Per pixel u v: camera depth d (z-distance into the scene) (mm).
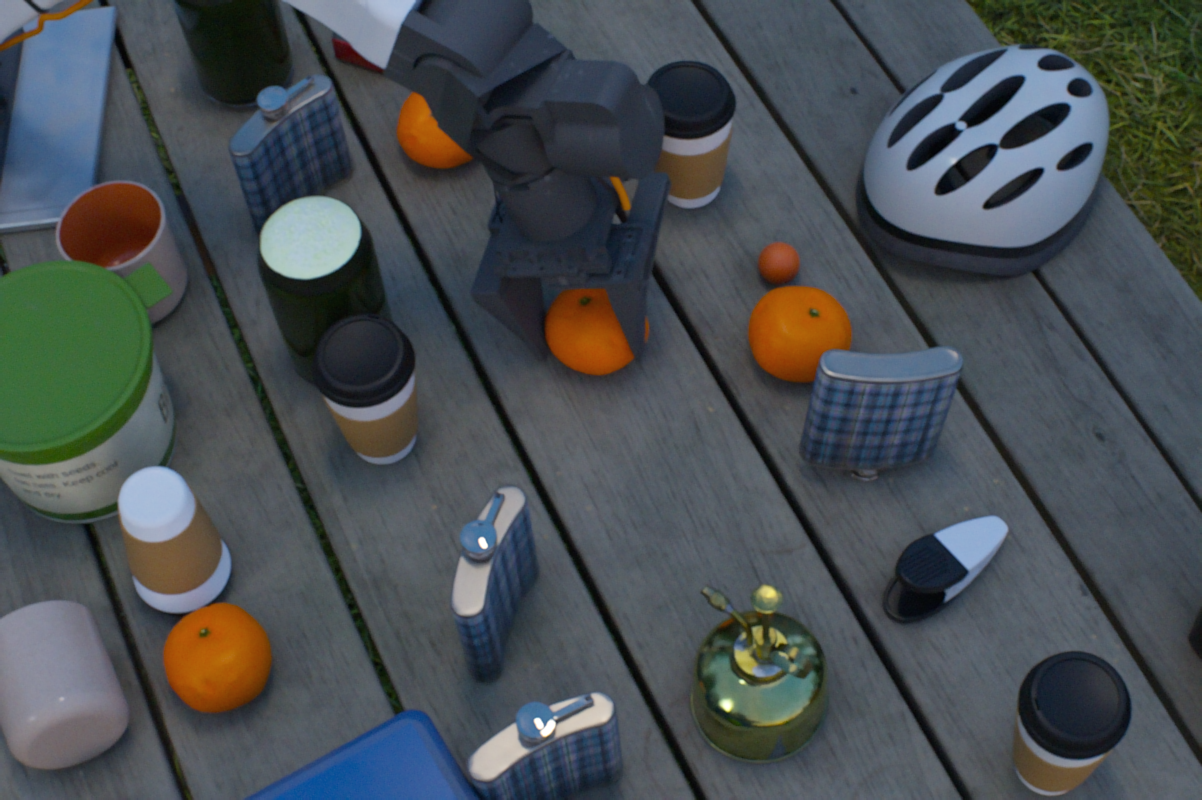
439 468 1234
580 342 1233
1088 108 1621
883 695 1132
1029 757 1039
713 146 1274
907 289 1659
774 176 1354
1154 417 1575
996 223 1602
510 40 1079
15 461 1142
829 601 1169
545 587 1183
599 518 1208
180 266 1298
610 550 1195
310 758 1126
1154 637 1464
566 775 1072
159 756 1131
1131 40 2382
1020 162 1587
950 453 1222
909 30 1828
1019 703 1023
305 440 1250
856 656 1147
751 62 1813
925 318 1641
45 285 1190
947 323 1637
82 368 1153
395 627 1172
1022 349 1619
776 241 1322
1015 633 1150
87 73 1432
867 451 1182
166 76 1438
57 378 1150
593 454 1235
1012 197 1603
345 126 1399
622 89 1075
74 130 1400
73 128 1401
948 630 1154
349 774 1022
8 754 1134
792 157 1363
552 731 1016
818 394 1143
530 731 1010
